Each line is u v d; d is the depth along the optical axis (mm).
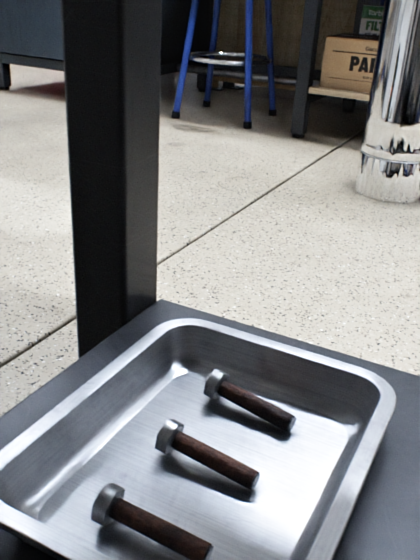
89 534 292
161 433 332
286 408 386
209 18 2432
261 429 367
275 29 2396
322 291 945
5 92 2305
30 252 1017
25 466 303
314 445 357
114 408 365
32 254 1011
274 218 1227
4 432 355
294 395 395
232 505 313
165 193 1332
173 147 1695
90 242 461
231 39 2492
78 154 435
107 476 326
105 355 433
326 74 1794
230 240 1111
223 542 292
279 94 2602
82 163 437
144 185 451
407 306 915
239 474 318
